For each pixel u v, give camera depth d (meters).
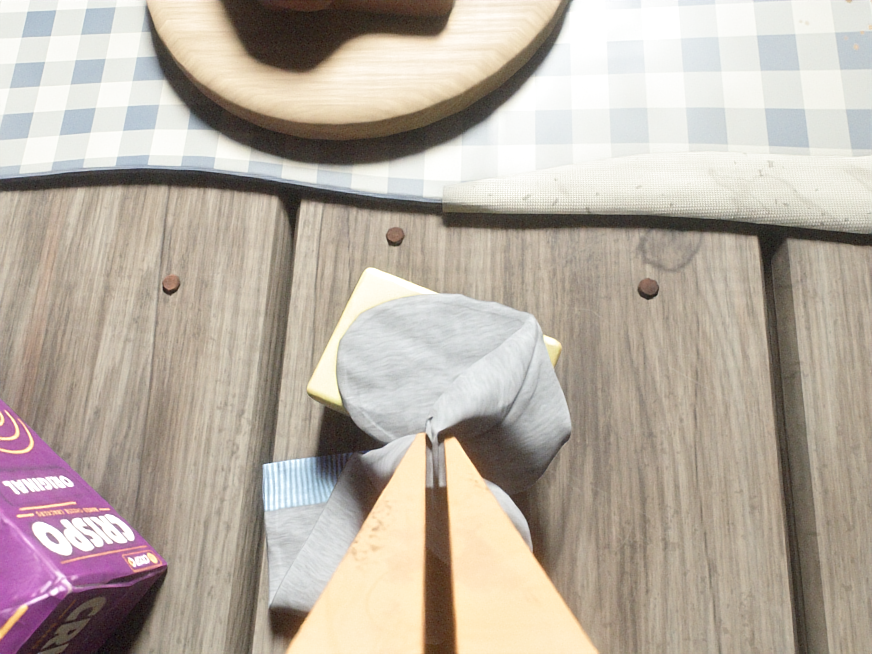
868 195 0.260
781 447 0.258
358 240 0.286
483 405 0.186
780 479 0.244
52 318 0.292
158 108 0.313
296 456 0.263
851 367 0.249
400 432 0.229
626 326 0.263
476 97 0.289
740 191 0.266
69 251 0.300
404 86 0.281
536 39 0.286
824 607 0.229
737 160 0.271
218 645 0.248
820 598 0.231
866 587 0.230
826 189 0.262
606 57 0.295
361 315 0.242
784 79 0.283
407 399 0.231
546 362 0.214
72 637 0.221
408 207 0.287
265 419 0.275
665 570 0.238
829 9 0.289
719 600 0.233
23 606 0.195
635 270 0.269
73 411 0.279
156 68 0.320
